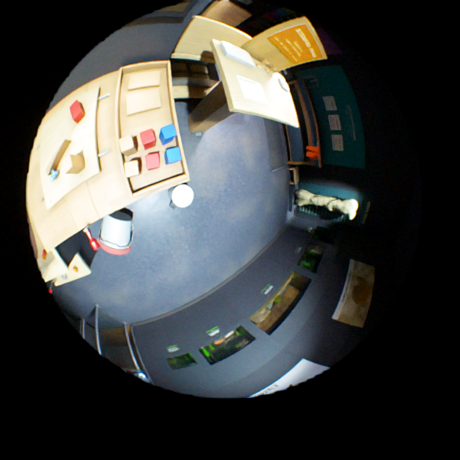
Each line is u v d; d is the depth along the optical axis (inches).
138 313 31.65
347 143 47.78
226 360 14.63
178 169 15.30
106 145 8.22
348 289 24.84
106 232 19.42
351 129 38.98
